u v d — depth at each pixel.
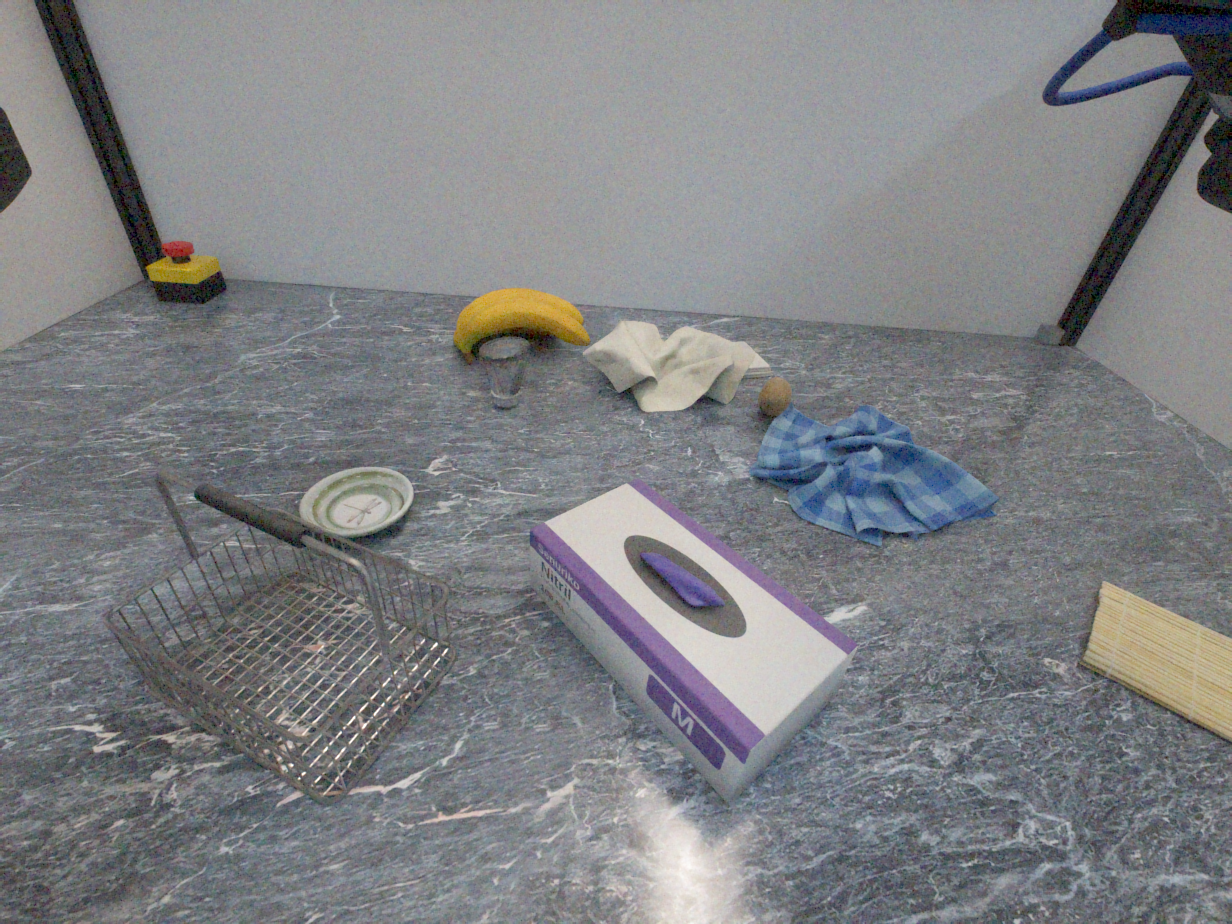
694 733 0.361
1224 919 0.330
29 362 0.724
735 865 0.334
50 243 0.797
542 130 0.863
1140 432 0.790
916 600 0.510
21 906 0.295
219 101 0.843
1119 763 0.401
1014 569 0.551
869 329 1.023
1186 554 0.588
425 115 0.852
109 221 0.889
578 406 0.736
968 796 0.375
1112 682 0.455
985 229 0.942
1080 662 0.464
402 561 0.503
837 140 0.869
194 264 0.889
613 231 0.946
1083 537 0.598
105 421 0.636
